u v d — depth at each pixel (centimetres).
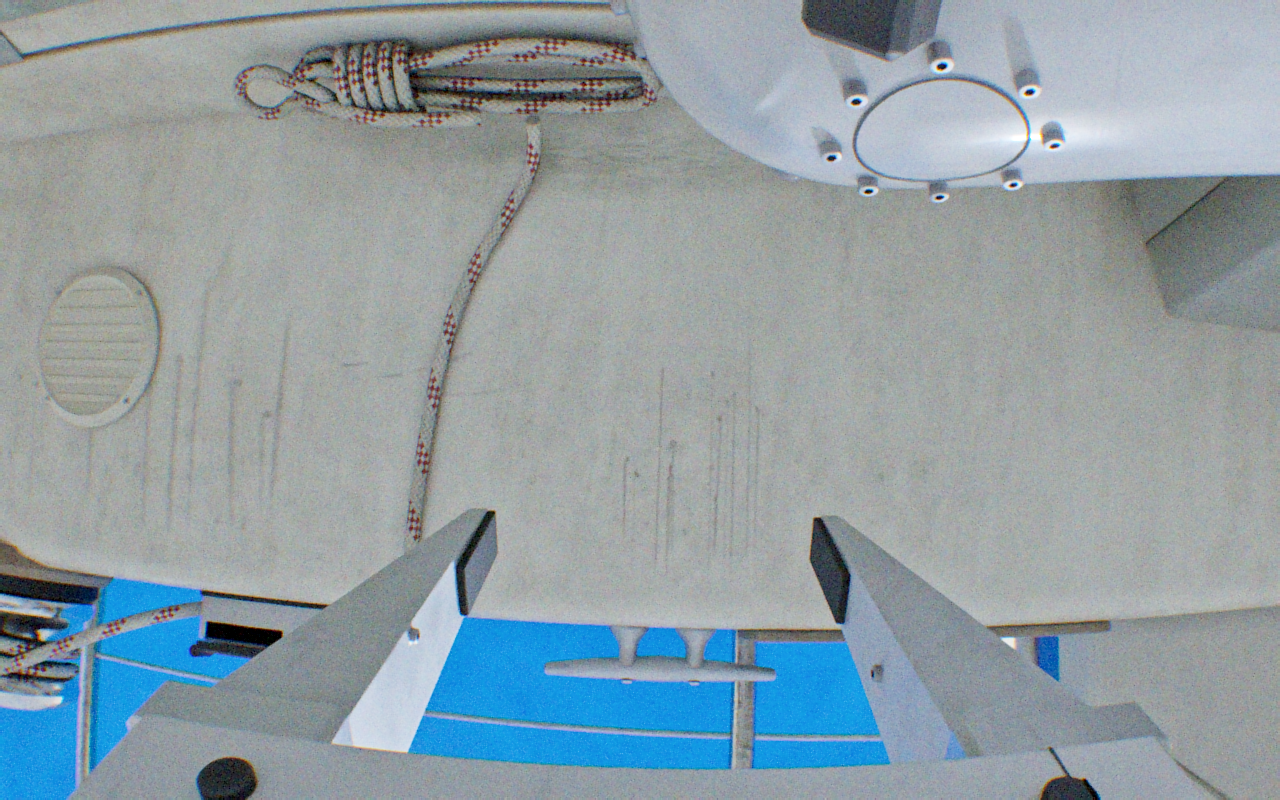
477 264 47.8
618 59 42.7
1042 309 46.4
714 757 69.3
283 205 49.1
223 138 49.4
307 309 48.6
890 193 47.6
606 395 47.7
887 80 7.8
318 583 47.5
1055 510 45.4
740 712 66.8
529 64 46.0
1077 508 45.3
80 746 73.4
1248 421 44.9
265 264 48.8
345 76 42.4
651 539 46.8
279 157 49.4
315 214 49.1
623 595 46.7
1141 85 7.1
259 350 48.3
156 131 49.4
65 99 45.3
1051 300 46.5
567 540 47.1
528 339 48.2
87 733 74.2
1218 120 7.2
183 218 48.9
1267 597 44.2
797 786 6.8
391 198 49.2
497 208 49.0
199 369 48.2
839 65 7.9
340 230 49.0
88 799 5.7
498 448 47.8
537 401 47.9
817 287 47.4
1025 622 46.4
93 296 47.6
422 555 15.0
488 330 48.4
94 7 36.9
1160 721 54.2
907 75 7.7
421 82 44.9
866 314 47.1
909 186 10.1
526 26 42.5
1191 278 36.6
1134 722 8.4
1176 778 6.2
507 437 47.8
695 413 47.3
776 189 48.1
